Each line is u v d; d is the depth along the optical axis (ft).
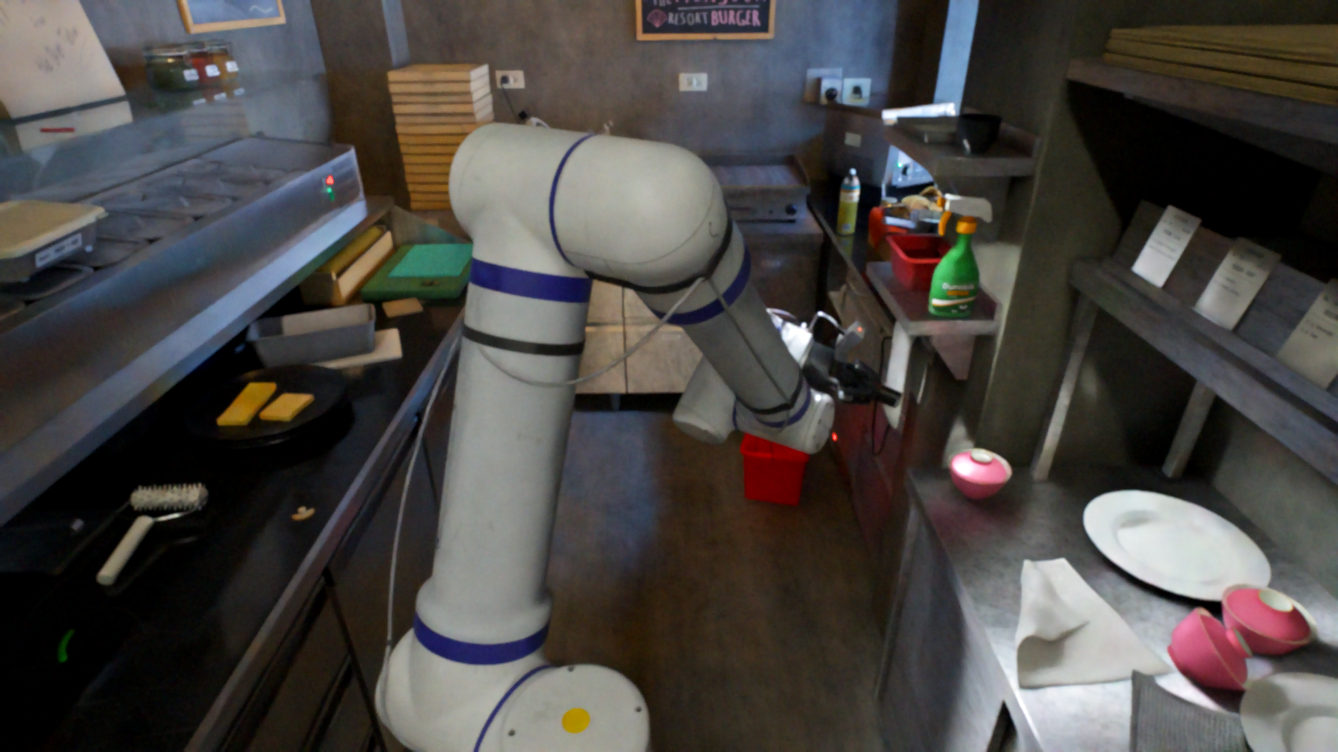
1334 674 3.315
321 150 7.659
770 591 7.565
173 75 5.939
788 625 7.165
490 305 2.373
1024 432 4.761
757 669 6.709
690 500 8.902
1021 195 4.132
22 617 3.667
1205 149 3.879
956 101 9.809
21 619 3.655
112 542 4.157
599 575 7.786
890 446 6.774
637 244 2.087
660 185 2.045
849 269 8.275
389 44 9.510
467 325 2.458
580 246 2.210
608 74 10.374
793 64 10.326
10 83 4.734
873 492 7.365
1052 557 3.998
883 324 6.963
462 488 2.512
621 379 10.262
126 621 3.639
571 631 7.117
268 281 5.956
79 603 3.748
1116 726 3.092
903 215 7.620
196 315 5.335
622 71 10.356
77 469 4.788
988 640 3.513
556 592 7.573
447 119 9.590
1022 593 3.682
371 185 10.407
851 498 8.307
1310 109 2.200
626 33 10.116
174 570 3.955
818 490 9.059
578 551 8.117
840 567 7.868
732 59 10.288
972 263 4.312
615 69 10.342
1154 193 3.993
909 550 5.005
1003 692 3.357
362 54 9.566
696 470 9.447
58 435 3.934
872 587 7.606
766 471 8.572
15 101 4.751
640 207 2.046
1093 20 3.572
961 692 4.055
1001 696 3.558
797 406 3.426
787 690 6.508
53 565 3.990
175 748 3.032
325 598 4.269
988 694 3.705
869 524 7.526
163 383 4.550
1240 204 4.027
